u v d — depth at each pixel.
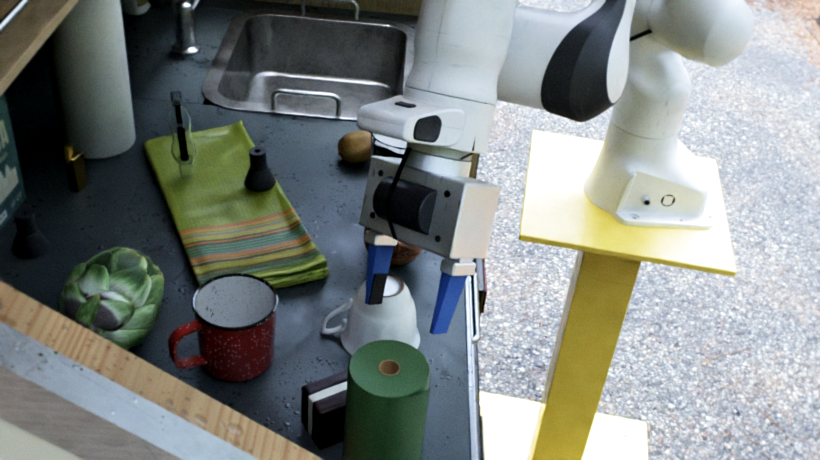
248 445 0.329
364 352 0.757
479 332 1.174
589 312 1.647
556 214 1.481
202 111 1.386
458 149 0.820
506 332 2.395
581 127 3.317
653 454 2.106
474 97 0.814
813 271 2.735
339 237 1.164
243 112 1.394
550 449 1.874
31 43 0.872
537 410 2.161
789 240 2.856
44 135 1.293
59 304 0.933
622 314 1.638
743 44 1.270
